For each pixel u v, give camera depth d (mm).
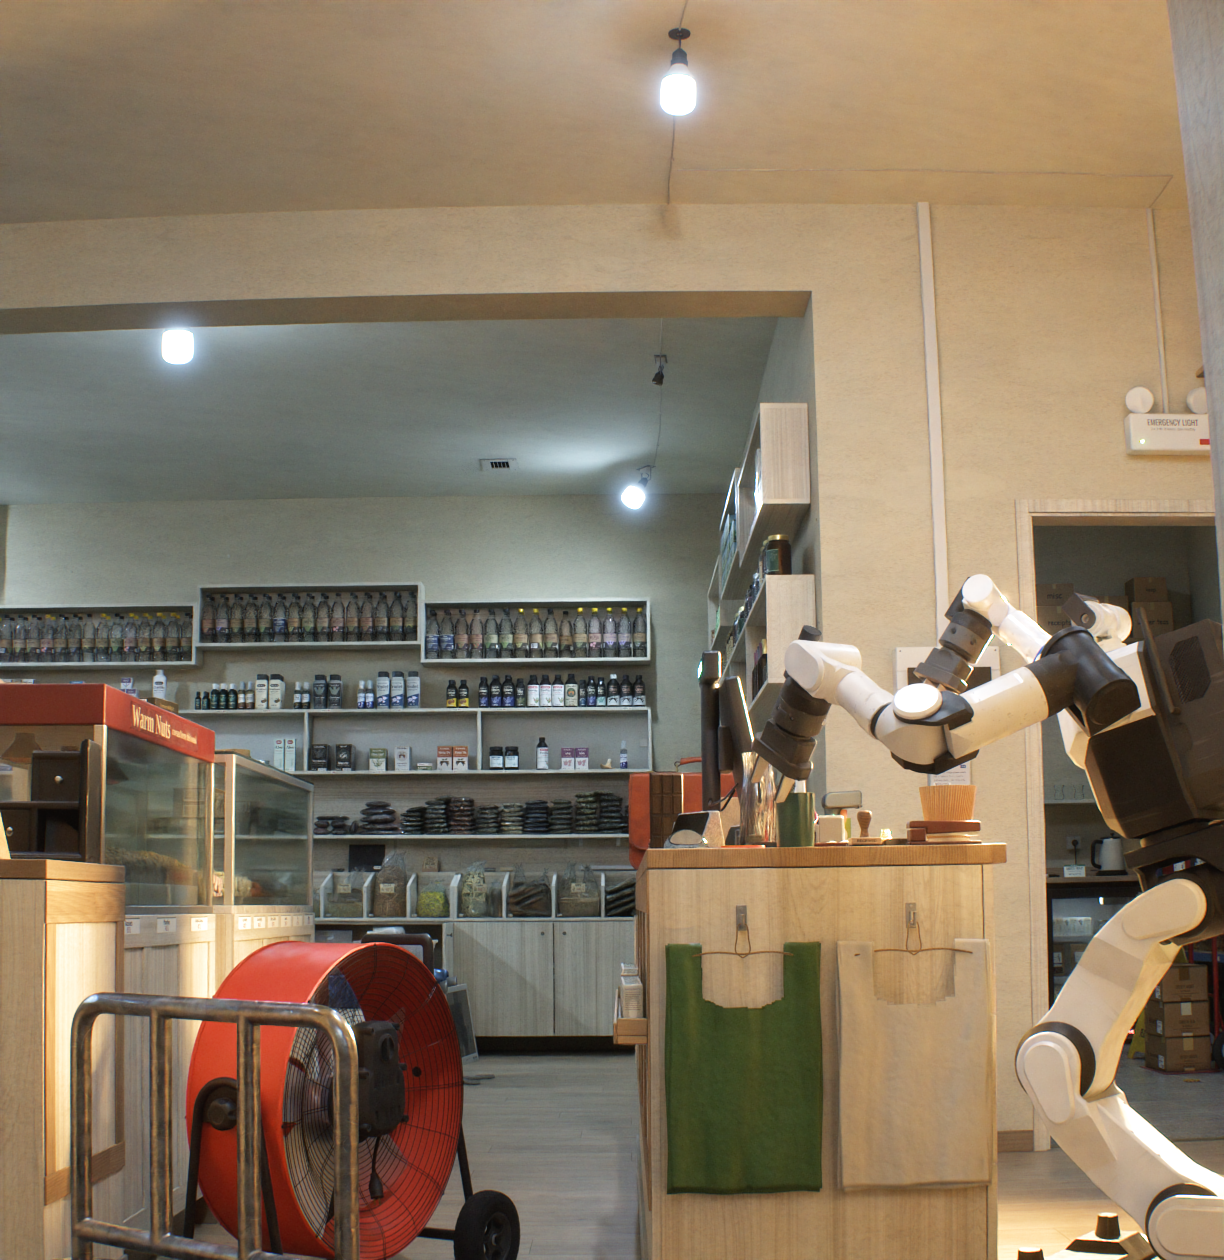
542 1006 9531
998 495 5864
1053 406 5905
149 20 4640
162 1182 2387
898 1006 2956
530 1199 4827
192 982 4227
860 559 5840
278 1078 3238
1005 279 5971
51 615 10328
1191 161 1607
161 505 10419
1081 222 5997
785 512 6258
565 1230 4352
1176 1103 6652
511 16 4685
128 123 5288
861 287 5973
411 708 10041
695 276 5987
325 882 9729
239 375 7953
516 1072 8573
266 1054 3273
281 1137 3209
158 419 8651
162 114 5235
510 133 5444
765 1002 2993
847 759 5747
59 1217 2992
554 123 5374
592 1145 5933
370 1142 3647
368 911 9694
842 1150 2922
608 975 9549
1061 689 2734
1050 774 10112
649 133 5452
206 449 9249
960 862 3022
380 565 10346
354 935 10036
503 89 5133
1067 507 5842
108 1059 3340
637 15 4685
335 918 9615
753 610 6639
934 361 5906
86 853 3264
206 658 10285
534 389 8247
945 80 5060
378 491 10260
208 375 7941
